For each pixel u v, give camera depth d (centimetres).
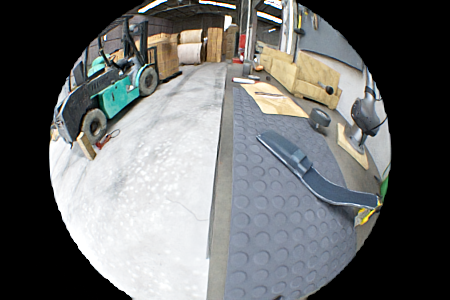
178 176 116.4
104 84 124.1
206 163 128.7
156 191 103.7
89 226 61.0
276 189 16.1
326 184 15.6
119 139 147.4
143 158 127.9
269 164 19.0
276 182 16.8
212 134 159.3
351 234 8.9
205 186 111.4
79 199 75.7
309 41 50.5
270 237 11.7
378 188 13.7
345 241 8.6
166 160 128.2
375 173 17.7
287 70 43.1
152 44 228.7
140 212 88.0
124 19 68.8
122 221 78.3
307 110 36.2
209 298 6.5
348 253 6.6
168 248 71.6
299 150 17.8
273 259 9.7
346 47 19.8
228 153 20.7
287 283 7.0
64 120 59.9
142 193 100.4
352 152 21.8
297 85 40.6
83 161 113.4
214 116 188.0
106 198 88.8
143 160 126.0
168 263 62.8
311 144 23.1
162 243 73.6
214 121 178.9
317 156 20.7
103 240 58.5
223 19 981.1
